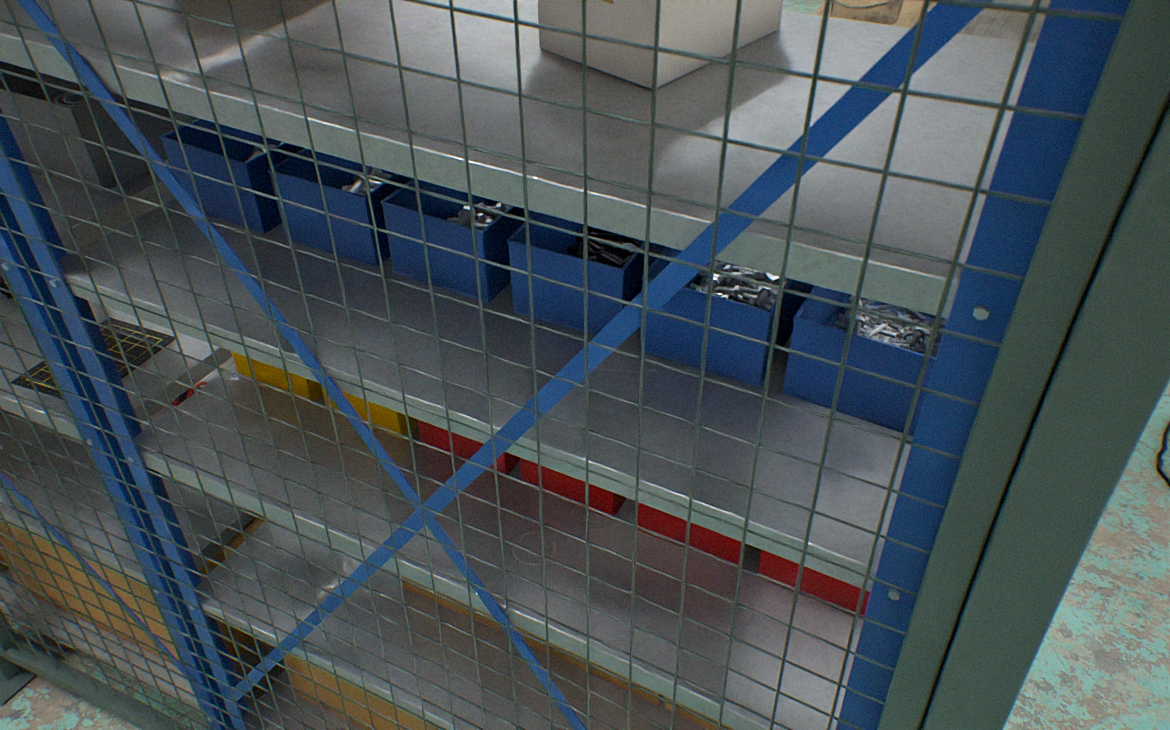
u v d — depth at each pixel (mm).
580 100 877
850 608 1149
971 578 705
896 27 1003
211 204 1284
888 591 837
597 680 1468
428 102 873
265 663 1592
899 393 940
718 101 874
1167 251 507
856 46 967
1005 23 2186
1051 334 570
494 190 792
